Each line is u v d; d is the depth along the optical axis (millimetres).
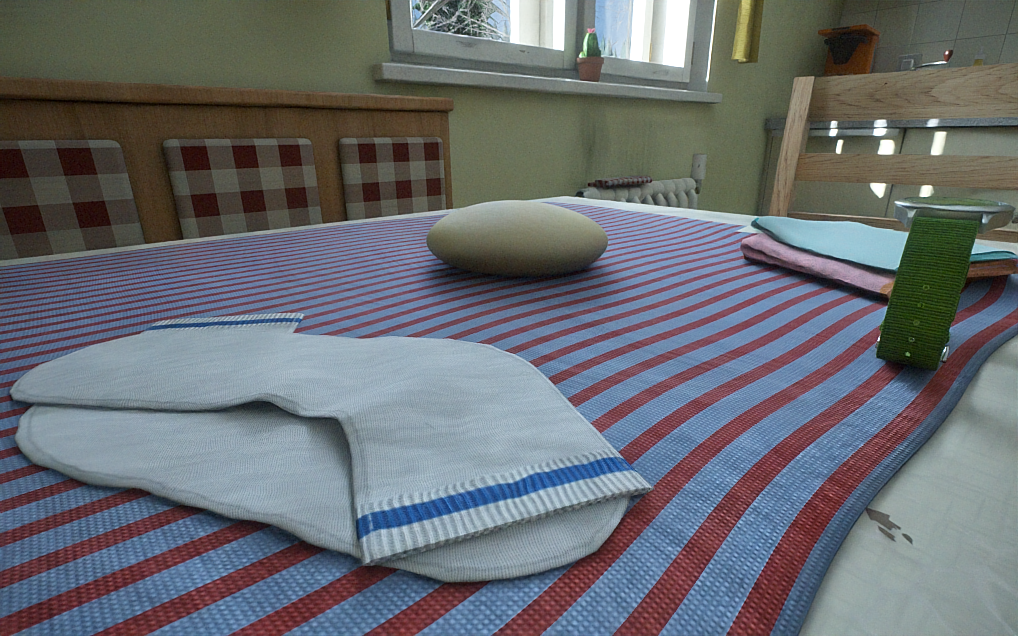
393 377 186
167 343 223
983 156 809
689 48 1696
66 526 124
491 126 1193
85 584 108
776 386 190
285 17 862
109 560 114
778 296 297
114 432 160
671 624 98
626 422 168
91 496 135
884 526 123
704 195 1901
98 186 708
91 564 113
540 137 1301
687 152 1757
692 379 197
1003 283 316
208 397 177
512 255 309
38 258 413
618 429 164
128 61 744
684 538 118
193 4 777
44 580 109
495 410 167
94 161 698
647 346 228
